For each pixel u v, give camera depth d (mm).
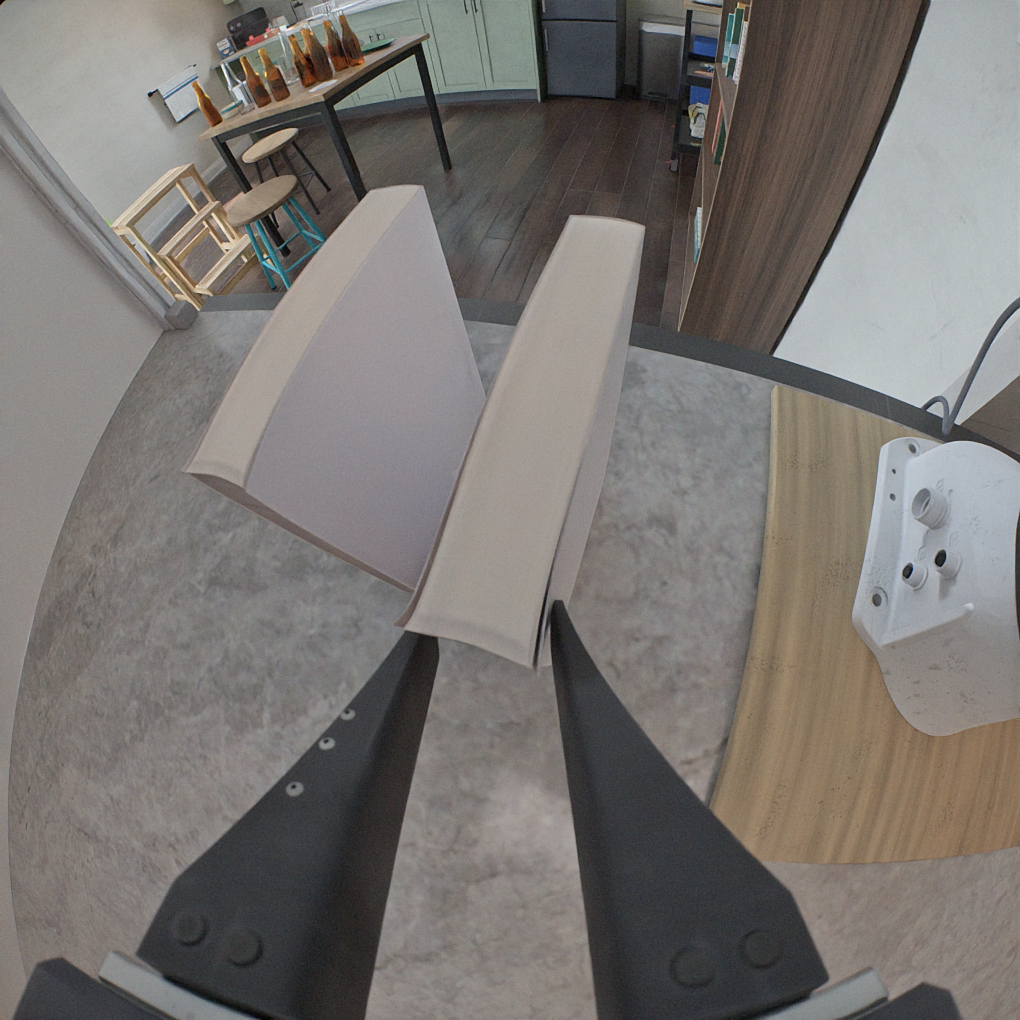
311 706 255
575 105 2092
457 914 200
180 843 221
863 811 181
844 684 212
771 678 221
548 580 83
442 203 1731
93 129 1322
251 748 247
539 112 2077
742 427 290
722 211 764
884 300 516
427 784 232
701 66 1304
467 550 83
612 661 248
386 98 2268
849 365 642
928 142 317
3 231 173
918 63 262
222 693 263
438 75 2055
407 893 207
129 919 189
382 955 189
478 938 192
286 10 1762
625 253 108
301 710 255
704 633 246
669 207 1575
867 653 216
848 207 623
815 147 533
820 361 776
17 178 159
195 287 1474
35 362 266
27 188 175
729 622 247
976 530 155
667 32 1578
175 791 237
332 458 133
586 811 51
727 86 731
